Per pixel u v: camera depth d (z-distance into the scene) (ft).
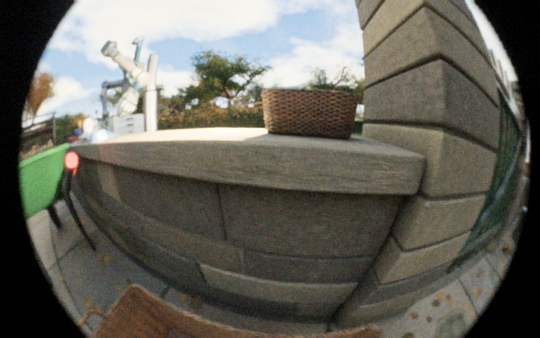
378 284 0.644
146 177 0.840
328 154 0.528
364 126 1.236
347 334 0.450
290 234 0.744
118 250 1.379
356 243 0.707
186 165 0.632
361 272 0.784
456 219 0.427
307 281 0.862
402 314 0.733
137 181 0.876
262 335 0.502
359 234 0.689
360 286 0.828
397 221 0.654
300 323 1.004
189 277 1.107
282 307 1.043
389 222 0.646
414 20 0.309
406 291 0.621
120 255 1.312
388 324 0.696
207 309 1.076
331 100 0.686
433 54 0.303
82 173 1.301
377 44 0.793
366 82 1.107
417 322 0.500
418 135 0.537
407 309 0.727
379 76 0.865
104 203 1.206
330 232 0.708
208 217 0.821
